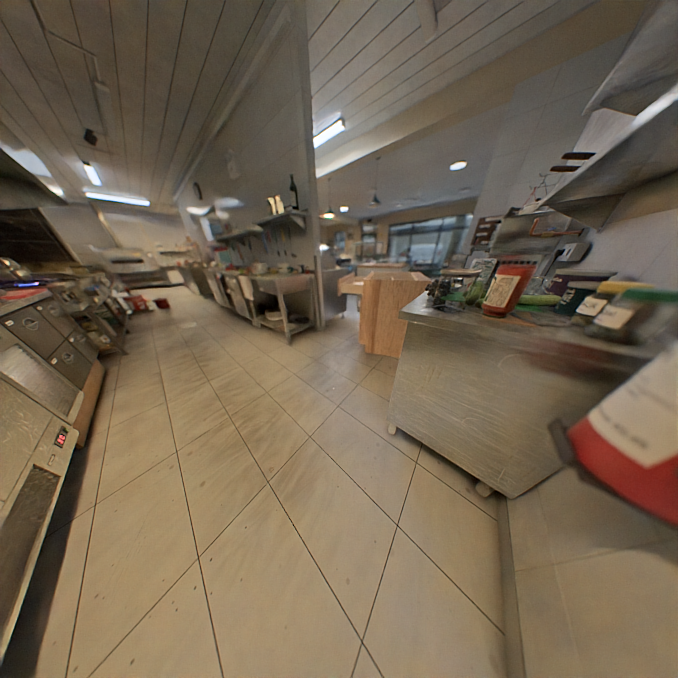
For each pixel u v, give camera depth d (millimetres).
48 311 1263
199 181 3191
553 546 445
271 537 656
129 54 1478
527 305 643
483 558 600
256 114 1690
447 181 4259
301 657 459
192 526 689
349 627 494
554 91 1462
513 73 1553
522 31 1387
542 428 484
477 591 542
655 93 562
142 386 1459
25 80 1667
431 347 610
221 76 1674
